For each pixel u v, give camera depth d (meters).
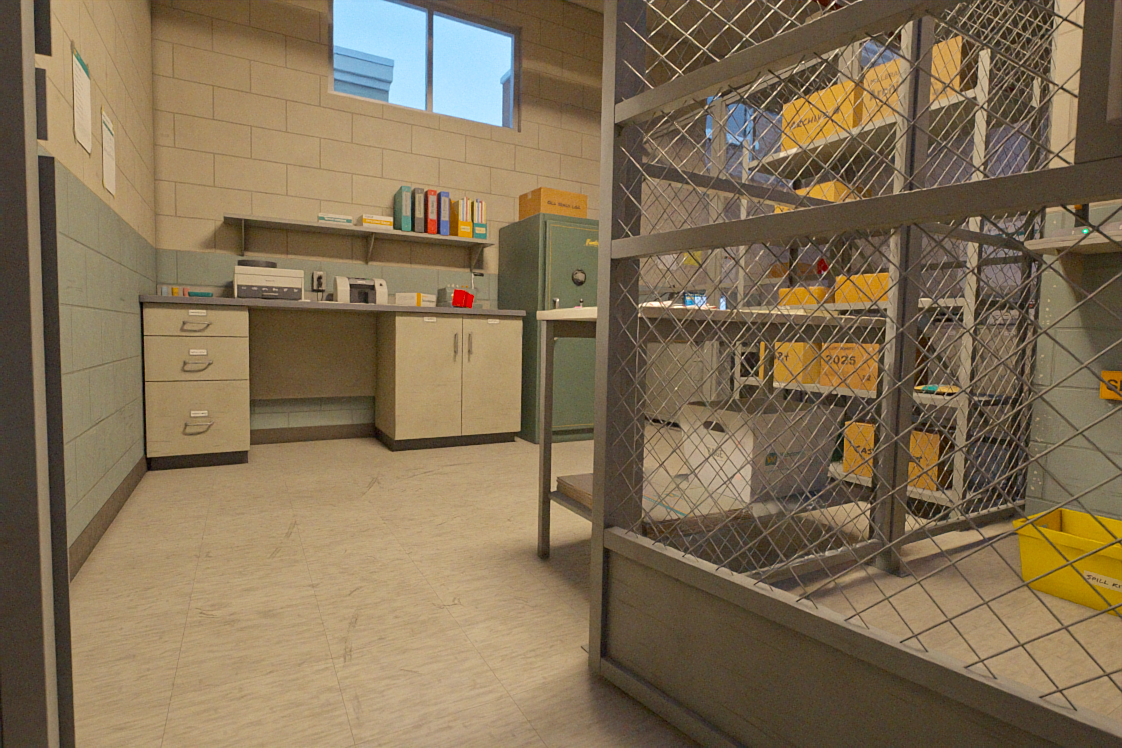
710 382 4.089
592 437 4.038
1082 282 1.875
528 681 1.211
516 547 1.973
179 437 2.904
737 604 0.939
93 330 1.925
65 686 0.852
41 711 0.801
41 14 0.791
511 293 4.137
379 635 1.382
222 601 1.536
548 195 3.883
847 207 0.787
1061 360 1.926
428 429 3.535
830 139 2.693
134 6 2.719
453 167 4.137
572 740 1.037
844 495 1.915
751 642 0.938
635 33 1.111
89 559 1.791
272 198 3.586
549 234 3.733
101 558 1.801
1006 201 0.648
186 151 3.352
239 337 3.007
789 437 1.845
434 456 3.395
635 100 1.091
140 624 1.407
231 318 2.982
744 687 0.951
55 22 1.561
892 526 1.805
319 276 3.679
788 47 0.848
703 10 4.582
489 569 1.784
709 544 2.039
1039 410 1.982
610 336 1.166
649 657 1.117
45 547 0.807
